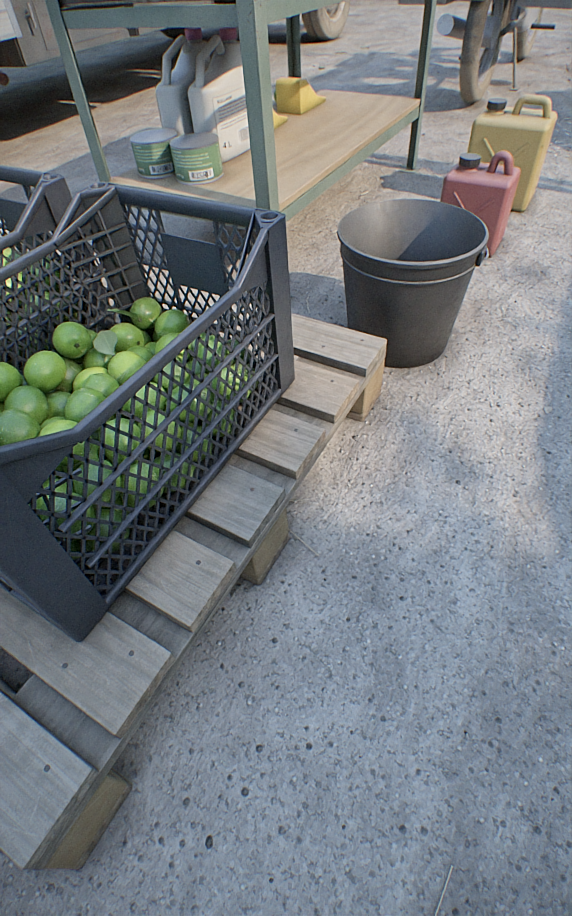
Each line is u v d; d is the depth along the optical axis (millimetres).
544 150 1501
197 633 598
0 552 412
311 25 3954
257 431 785
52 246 734
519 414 974
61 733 519
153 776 587
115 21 987
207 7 882
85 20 1017
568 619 691
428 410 994
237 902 502
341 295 1311
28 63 2107
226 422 709
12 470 404
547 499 833
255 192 1096
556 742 588
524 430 944
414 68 3200
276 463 739
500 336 1151
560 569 744
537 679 639
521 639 676
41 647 563
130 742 613
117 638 566
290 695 643
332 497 861
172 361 550
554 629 682
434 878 508
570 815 537
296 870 519
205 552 640
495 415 975
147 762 597
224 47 1255
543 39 3777
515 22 2369
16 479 411
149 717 633
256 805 562
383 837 535
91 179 2056
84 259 787
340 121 1585
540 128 1417
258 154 1029
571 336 1138
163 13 928
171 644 580
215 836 543
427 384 1048
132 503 610
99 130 2590
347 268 984
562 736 592
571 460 887
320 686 649
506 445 920
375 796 562
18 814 451
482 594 725
